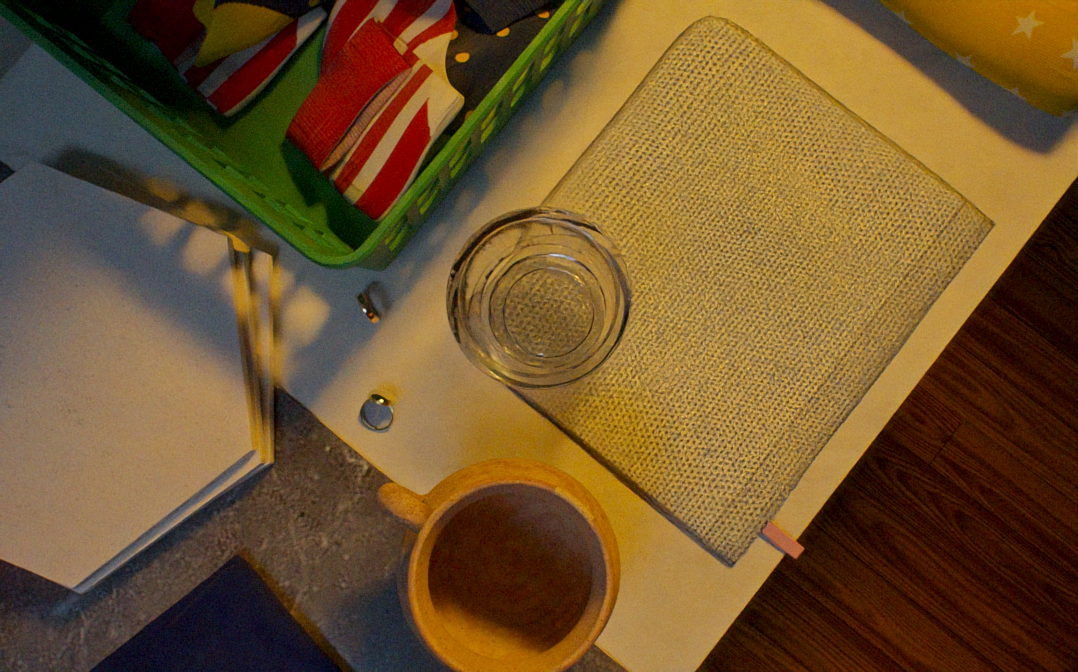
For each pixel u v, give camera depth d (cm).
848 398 50.3
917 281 50.9
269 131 52.1
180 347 48.4
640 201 51.5
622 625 49.6
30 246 49.0
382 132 47.8
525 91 49.6
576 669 49.2
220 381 48.2
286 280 51.6
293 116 52.1
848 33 52.5
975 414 139.5
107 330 48.5
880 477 138.9
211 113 52.2
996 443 139.1
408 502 40.2
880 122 52.0
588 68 52.6
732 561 49.5
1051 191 51.5
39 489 47.8
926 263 51.0
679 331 50.8
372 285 51.5
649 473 49.9
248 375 49.1
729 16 52.7
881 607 137.0
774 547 49.8
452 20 49.7
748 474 49.6
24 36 52.3
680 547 49.9
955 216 51.3
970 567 137.4
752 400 50.3
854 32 52.5
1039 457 138.8
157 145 52.5
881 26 52.5
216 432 47.9
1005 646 136.2
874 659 136.3
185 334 48.4
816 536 138.2
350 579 49.8
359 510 50.1
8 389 48.3
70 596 49.9
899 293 50.9
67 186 49.3
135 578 50.0
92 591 49.9
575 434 50.5
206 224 50.8
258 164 51.9
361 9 50.1
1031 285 141.3
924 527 138.1
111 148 52.5
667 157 51.7
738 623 137.1
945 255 51.0
